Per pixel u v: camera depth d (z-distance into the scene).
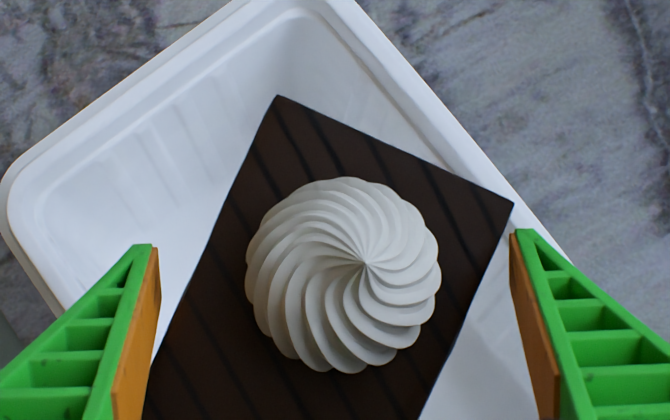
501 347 0.492
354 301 0.297
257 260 0.305
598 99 0.515
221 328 0.316
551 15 0.521
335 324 0.298
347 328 0.299
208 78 0.447
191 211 0.509
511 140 0.513
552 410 0.261
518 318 0.310
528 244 0.313
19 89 0.519
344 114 0.485
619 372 0.255
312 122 0.320
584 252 0.506
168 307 0.503
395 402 0.317
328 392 0.316
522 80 0.517
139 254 0.318
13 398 0.256
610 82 0.516
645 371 0.255
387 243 0.296
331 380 0.317
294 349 0.309
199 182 0.503
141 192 0.480
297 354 0.310
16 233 0.429
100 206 0.469
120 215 0.484
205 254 0.317
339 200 0.301
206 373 0.315
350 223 0.297
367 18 0.447
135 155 0.457
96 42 0.521
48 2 0.524
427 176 0.320
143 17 0.523
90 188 0.455
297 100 0.499
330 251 0.295
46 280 0.427
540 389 0.277
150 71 0.444
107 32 0.522
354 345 0.301
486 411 0.495
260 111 0.490
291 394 0.316
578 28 0.520
